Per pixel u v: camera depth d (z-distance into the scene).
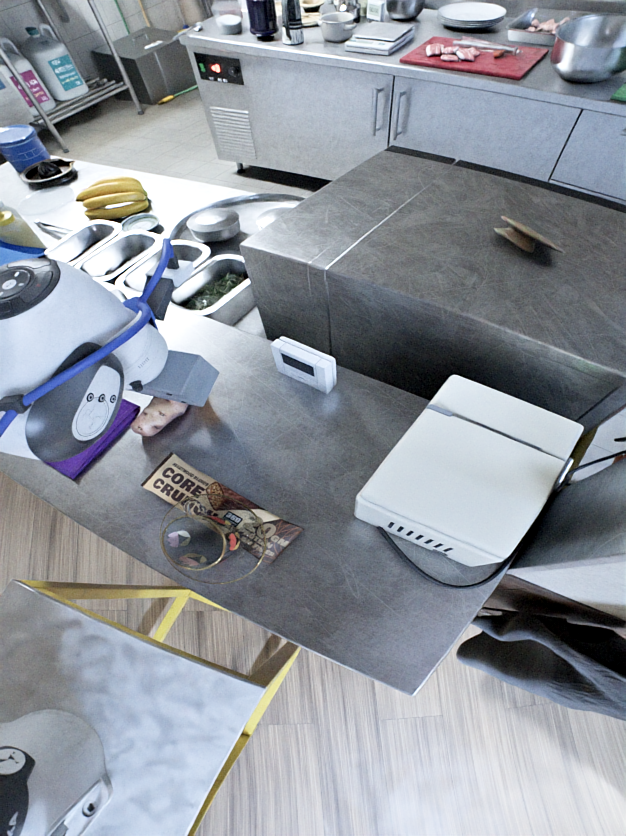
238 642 1.324
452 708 1.205
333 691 1.244
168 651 0.534
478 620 0.684
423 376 0.650
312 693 1.243
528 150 1.557
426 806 1.080
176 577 0.491
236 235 0.965
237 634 1.336
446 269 0.511
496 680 1.238
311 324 0.656
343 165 2.048
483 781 1.103
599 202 0.582
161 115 3.009
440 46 1.440
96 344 0.322
